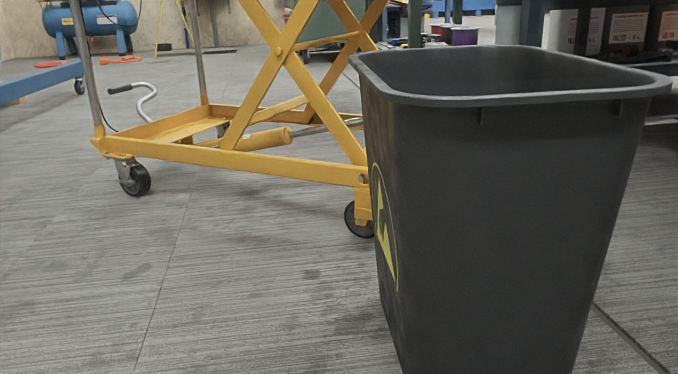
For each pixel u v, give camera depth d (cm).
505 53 74.7
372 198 72.7
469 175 45.1
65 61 421.6
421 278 51.7
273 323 77.6
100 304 84.6
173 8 481.8
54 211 123.0
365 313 79.0
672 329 72.3
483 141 43.8
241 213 116.9
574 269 50.3
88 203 126.9
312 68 329.1
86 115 224.4
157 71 348.0
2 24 459.6
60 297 87.1
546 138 44.2
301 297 83.9
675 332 71.7
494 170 45.1
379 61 74.8
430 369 56.1
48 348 74.5
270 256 97.3
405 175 48.3
